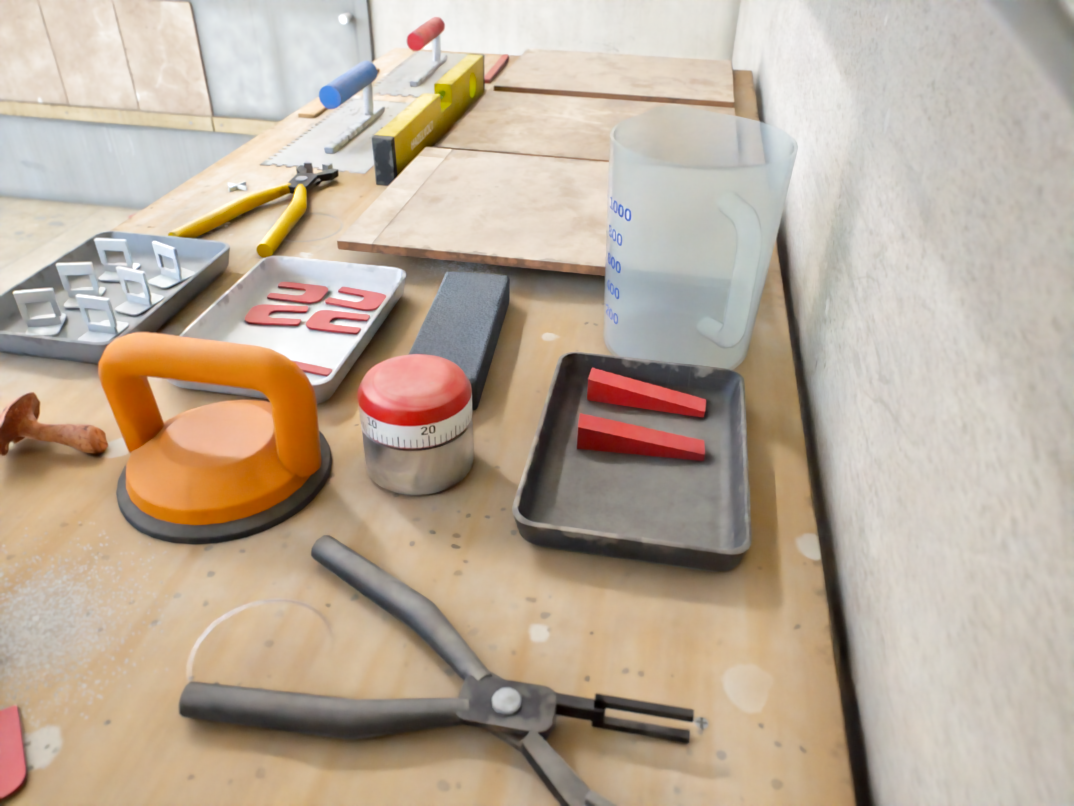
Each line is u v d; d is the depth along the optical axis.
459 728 0.337
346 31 2.383
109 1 2.448
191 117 2.601
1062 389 0.217
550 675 0.359
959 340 0.295
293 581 0.401
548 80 1.164
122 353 0.418
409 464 0.438
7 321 0.591
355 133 0.979
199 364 0.412
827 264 0.555
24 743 0.327
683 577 0.408
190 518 0.419
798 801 0.314
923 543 0.306
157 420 0.454
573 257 0.649
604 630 0.380
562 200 0.750
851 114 0.536
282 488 0.435
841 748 0.333
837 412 0.472
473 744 0.331
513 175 0.802
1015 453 0.240
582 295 0.656
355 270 0.646
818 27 0.728
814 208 0.634
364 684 0.353
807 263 0.635
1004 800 0.221
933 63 0.368
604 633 0.379
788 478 0.474
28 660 0.360
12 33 2.560
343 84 0.921
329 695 0.348
